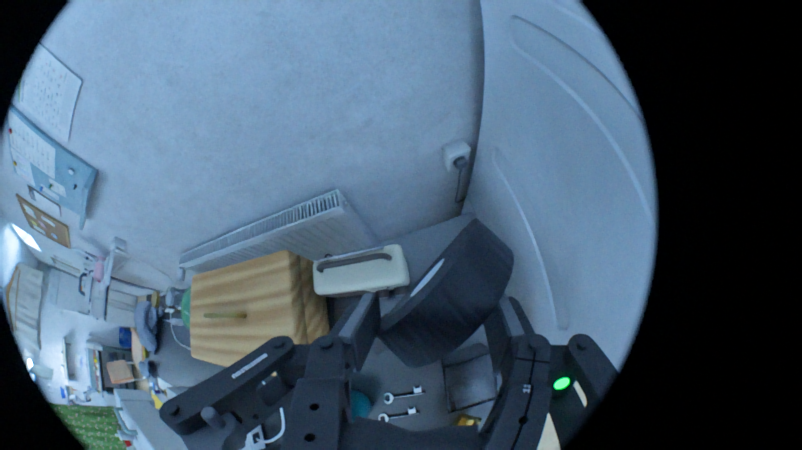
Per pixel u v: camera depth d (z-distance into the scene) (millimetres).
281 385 65
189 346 530
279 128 414
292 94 347
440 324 61
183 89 282
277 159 495
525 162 252
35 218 339
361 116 410
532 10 64
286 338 72
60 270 1342
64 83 114
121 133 304
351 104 381
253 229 706
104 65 159
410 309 71
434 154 532
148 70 220
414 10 205
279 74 306
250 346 292
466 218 332
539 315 255
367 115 409
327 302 397
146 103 274
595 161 85
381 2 199
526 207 294
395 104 385
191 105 317
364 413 231
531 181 250
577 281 140
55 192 316
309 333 304
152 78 237
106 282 676
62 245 656
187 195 555
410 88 349
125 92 231
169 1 131
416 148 508
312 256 868
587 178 107
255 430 292
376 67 310
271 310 304
